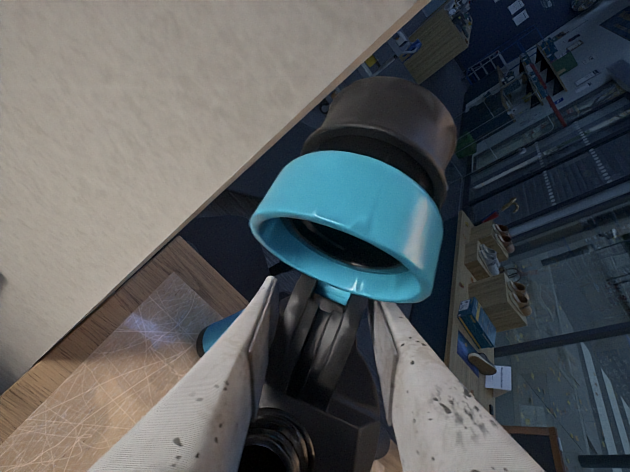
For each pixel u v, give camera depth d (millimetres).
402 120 70
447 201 4749
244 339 94
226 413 72
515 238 3870
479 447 60
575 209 3538
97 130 171
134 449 59
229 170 156
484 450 59
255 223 70
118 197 196
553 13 8582
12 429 428
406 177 62
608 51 5778
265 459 174
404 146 68
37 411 449
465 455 58
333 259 88
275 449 91
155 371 562
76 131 177
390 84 74
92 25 138
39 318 364
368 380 139
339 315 119
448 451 60
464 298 2791
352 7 103
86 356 509
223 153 152
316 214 56
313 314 119
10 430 426
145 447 59
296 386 123
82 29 141
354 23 105
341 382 138
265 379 120
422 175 70
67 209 223
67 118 174
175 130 154
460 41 5553
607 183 3408
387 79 75
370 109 72
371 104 73
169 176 172
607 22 6773
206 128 147
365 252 87
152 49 135
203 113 144
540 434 1877
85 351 511
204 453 61
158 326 593
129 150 171
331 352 114
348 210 56
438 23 5520
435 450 62
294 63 119
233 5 115
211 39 124
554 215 3684
